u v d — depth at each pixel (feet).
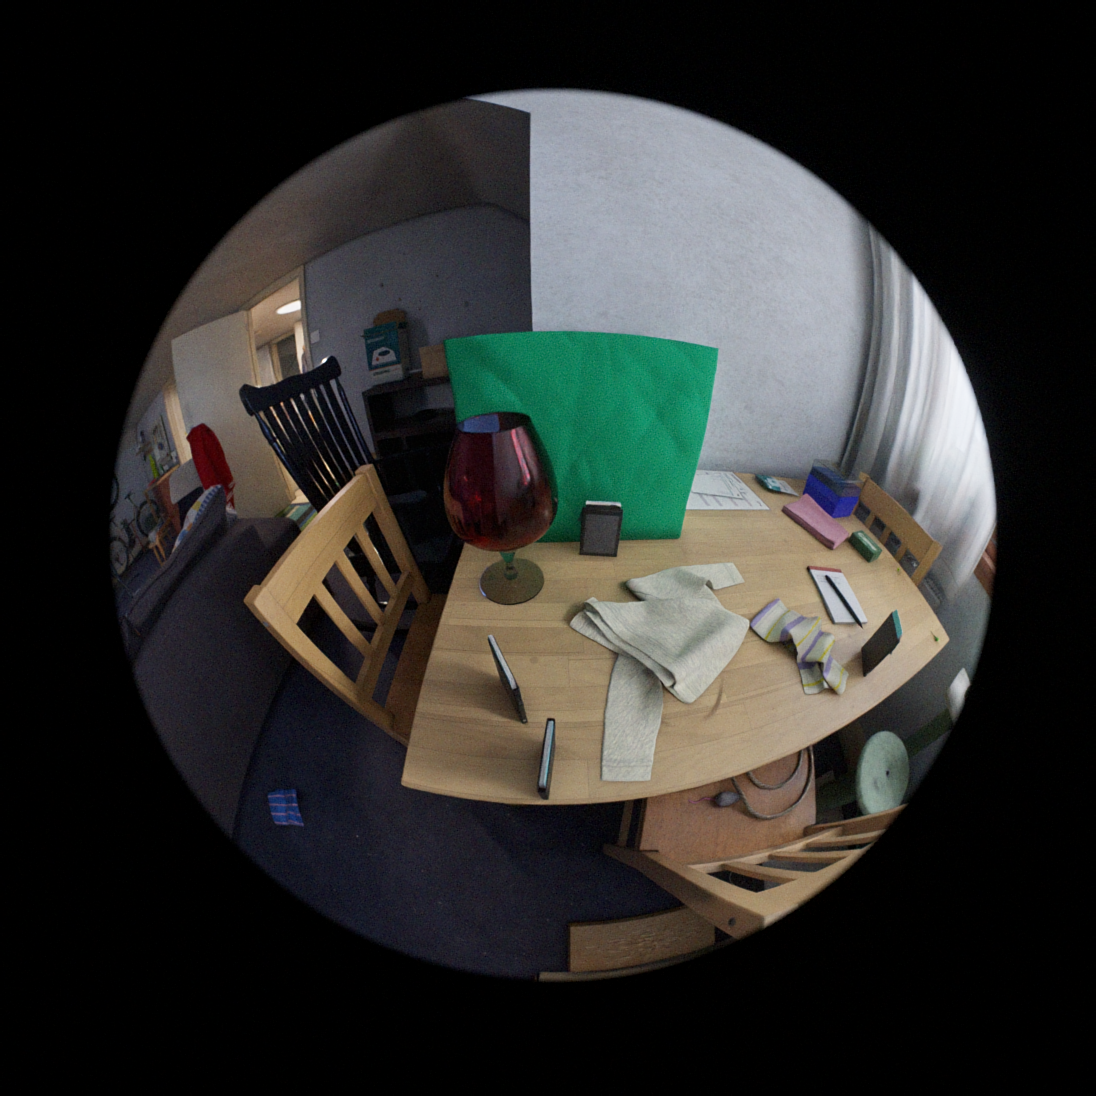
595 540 1.640
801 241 1.140
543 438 1.429
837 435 2.340
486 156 1.554
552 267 1.695
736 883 1.144
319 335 4.625
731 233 1.319
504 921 1.103
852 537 1.698
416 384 4.818
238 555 2.398
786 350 1.909
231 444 4.759
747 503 2.175
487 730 0.939
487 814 2.155
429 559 3.224
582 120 0.682
